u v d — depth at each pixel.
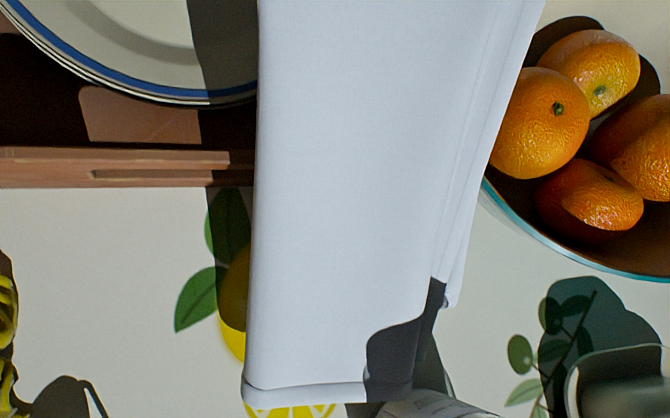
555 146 0.310
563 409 0.364
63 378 0.275
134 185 0.292
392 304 0.258
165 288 0.296
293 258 0.235
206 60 0.295
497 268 0.367
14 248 0.278
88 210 0.291
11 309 0.267
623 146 0.347
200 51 0.299
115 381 0.282
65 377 0.275
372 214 0.240
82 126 0.290
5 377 0.251
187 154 0.253
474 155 0.254
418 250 0.247
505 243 0.372
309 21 0.200
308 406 0.311
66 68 0.293
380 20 0.209
